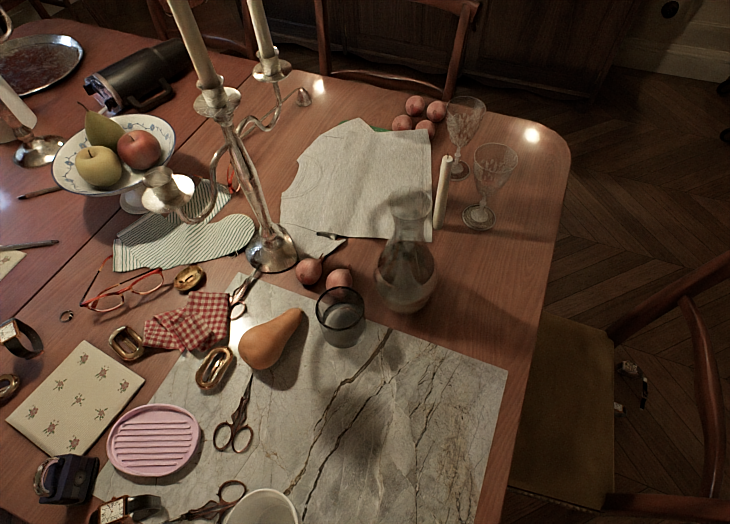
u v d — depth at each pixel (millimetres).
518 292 716
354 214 818
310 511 541
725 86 2142
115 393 632
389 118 996
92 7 1401
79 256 790
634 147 1980
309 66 2462
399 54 2257
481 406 609
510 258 756
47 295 742
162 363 663
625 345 1422
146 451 582
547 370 923
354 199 837
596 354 942
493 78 2154
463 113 998
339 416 608
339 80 1093
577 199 1805
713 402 667
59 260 786
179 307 720
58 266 778
